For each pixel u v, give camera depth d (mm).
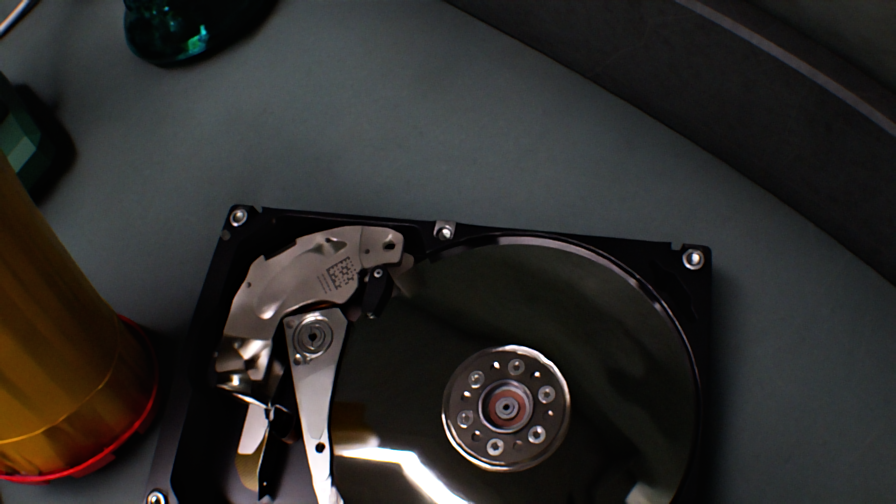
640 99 215
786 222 194
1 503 189
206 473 181
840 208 174
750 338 179
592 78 227
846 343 172
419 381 167
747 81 169
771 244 191
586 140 219
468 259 181
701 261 166
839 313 177
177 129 254
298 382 171
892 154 142
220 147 245
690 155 210
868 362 168
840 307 178
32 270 125
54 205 250
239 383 176
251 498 177
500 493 151
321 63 256
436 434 160
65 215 246
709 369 178
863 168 155
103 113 270
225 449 185
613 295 169
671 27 176
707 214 200
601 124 221
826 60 148
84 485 190
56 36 313
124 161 252
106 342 165
